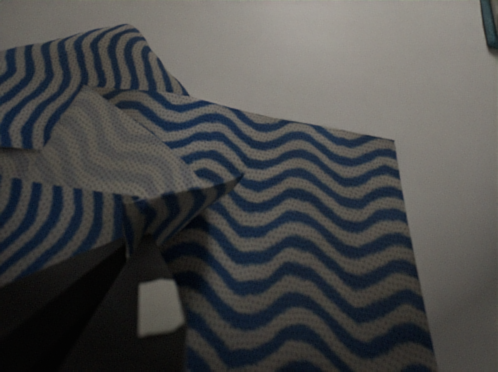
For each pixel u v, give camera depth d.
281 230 0.145
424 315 0.131
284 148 0.169
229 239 0.139
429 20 0.243
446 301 0.136
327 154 0.169
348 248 0.143
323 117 0.184
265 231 0.144
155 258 0.094
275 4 0.241
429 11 0.249
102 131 0.154
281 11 0.236
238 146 0.165
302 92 0.194
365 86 0.200
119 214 0.124
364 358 0.121
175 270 0.126
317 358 0.117
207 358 0.110
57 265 0.090
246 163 0.160
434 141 0.180
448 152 0.177
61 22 0.214
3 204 0.132
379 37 0.228
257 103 0.187
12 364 0.065
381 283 0.136
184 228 0.136
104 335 0.061
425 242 0.148
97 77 0.175
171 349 0.056
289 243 0.142
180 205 0.116
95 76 0.176
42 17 0.215
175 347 0.057
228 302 0.124
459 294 0.138
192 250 0.132
